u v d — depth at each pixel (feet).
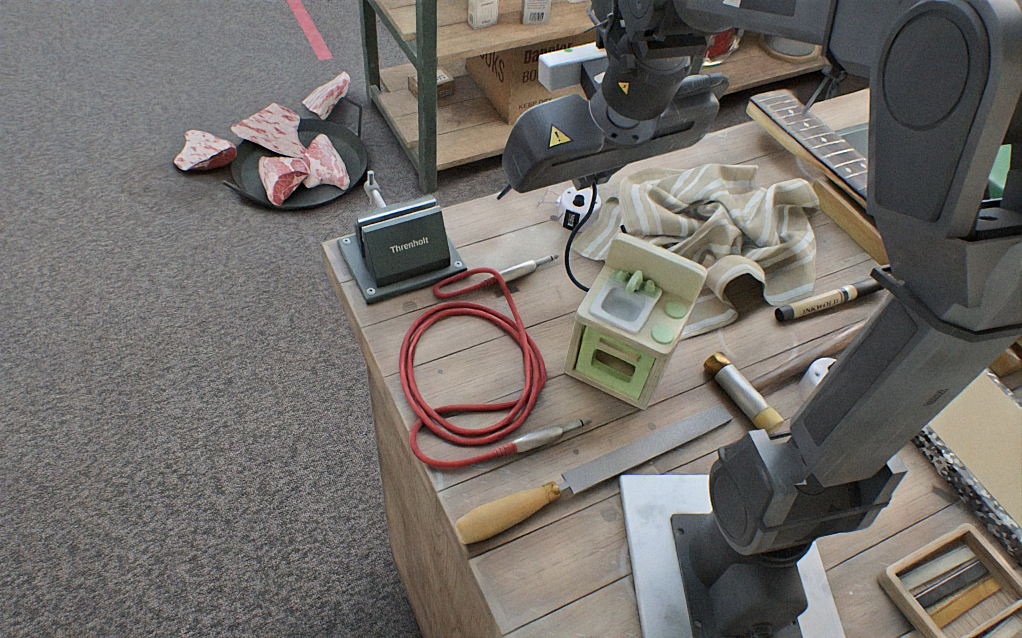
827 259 2.591
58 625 4.482
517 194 2.715
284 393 5.579
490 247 2.543
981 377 2.219
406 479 2.890
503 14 6.356
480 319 2.344
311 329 5.964
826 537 1.950
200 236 6.534
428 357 2.242
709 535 1.716
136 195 6.809
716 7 1.402
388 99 7.370
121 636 4.462
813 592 1.828
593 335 2.039
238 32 8.556
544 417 2.133
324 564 4.795
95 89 7.757
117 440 5.266
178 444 5.271
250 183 6.981
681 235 2.541
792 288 2.439
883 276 1.045
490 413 2.132
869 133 0.986
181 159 7.002
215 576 4.712
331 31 8.669
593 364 2.148
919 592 1.847
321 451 5.296
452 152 6.915
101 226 6.545
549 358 2.264
